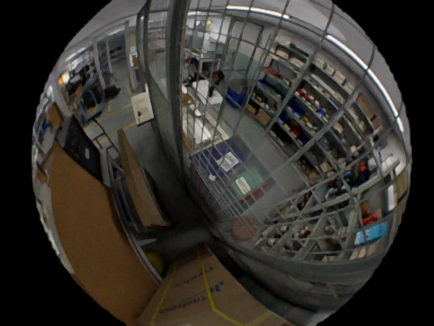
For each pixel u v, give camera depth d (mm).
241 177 835
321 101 1612
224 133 1350
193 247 1444
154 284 512
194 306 197
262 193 817
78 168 431
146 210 607
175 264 913
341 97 1231
